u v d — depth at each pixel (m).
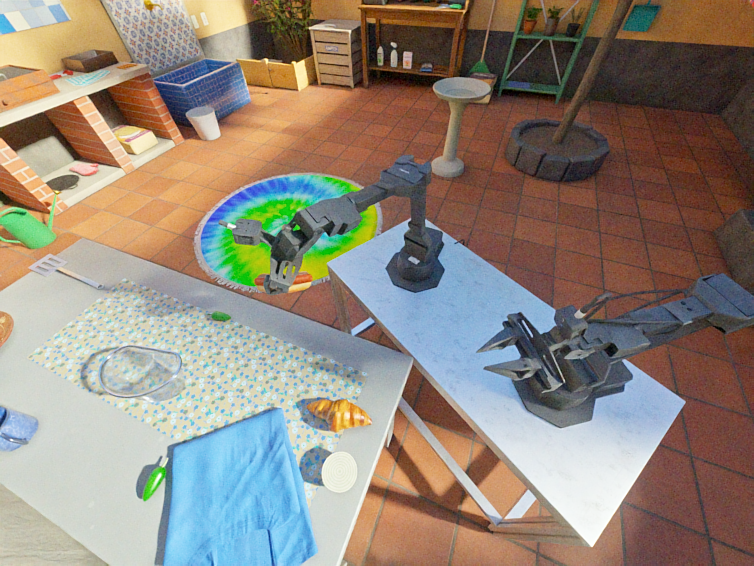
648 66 3.413
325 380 0.767
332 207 0.562
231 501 0.604
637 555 1.107
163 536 0.578
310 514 0.595
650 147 3.027
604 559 1.102
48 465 0.658
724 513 1.179
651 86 3.522
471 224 2.322
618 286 1.907
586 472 0.689
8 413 0.653
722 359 1.583
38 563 0.558
